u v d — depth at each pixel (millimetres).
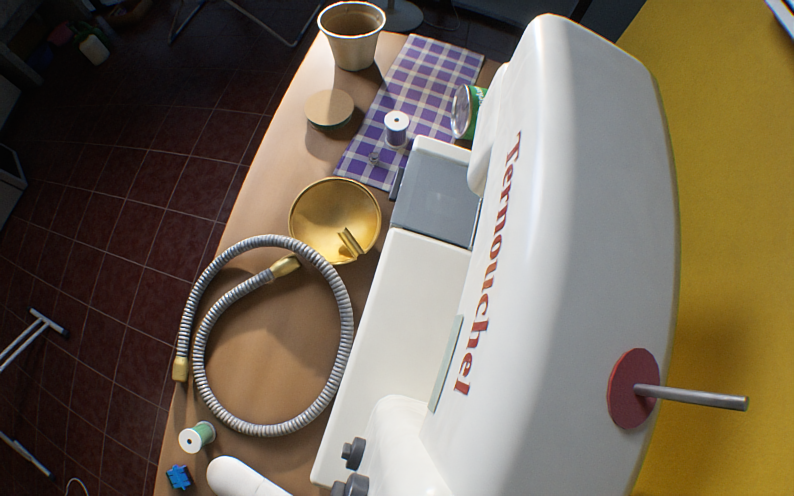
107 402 1176
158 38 1418
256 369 394
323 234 403
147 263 1232
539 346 100
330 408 383
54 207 1320
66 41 1533
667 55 251
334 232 404
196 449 342
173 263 1223
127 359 1191
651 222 100
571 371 97
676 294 97
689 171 250
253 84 1304
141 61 1400
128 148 1316
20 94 1456
